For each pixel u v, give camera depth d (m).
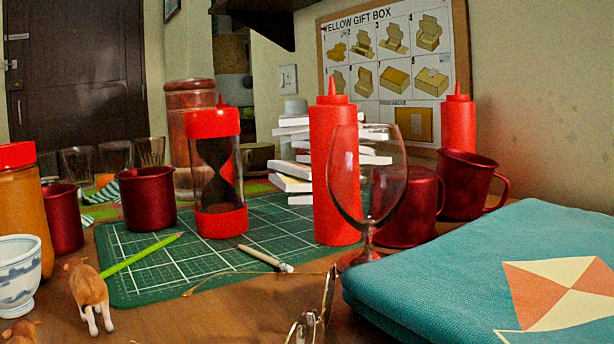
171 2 2.279
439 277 0.278
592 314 0.198
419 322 0.219
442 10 0.671
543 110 0.550
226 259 0.420
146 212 0.509
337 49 0.956
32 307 0.301
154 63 2.562
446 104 0.581
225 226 0.482
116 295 0.335
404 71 0.780
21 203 0.333
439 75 0.706
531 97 0.565
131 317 0.303
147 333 0.280
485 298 0.241
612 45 0.432
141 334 0.278
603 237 0.306
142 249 0.454
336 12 0.937
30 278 0.285
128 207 0.509
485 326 0.202
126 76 2.473
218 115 0.458
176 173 0.693
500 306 0.230
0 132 2.052
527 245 0.318
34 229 0.347
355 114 0.429
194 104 0.667
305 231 0.501
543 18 0.517
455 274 0.281
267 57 1.298
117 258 0.425
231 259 0.420
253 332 0.284
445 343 0.201
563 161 0.532
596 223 0.366
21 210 0.333
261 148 0.880
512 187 0.619
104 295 0.270
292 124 0.648
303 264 0.407
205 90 0.675
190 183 0.687
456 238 0.339
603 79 0.454
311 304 0.324
